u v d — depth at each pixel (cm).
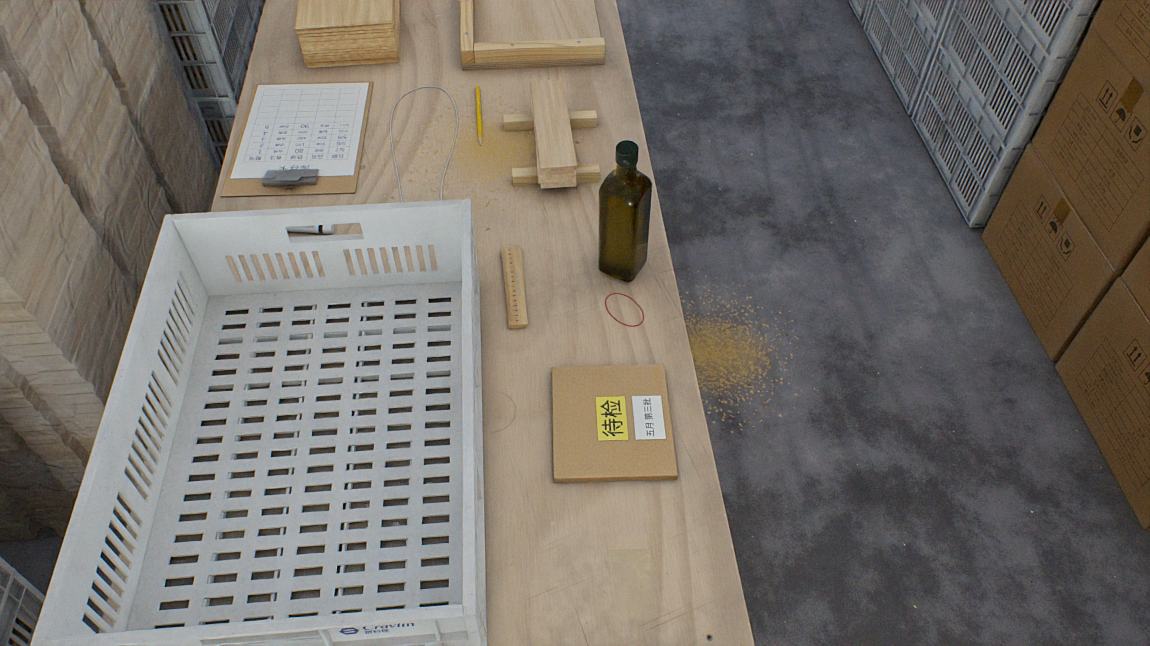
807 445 211.2
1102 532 197.0
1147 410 193.4
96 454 97.1
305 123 161.3
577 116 160.0
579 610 103.3
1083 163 210.2
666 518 110.9
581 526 110.2
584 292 135.4
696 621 102.5
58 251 150.2
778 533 196.5
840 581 189.3
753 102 298.1
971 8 251.4
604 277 137.4
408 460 116.2
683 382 124.5
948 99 270.5
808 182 272.0
